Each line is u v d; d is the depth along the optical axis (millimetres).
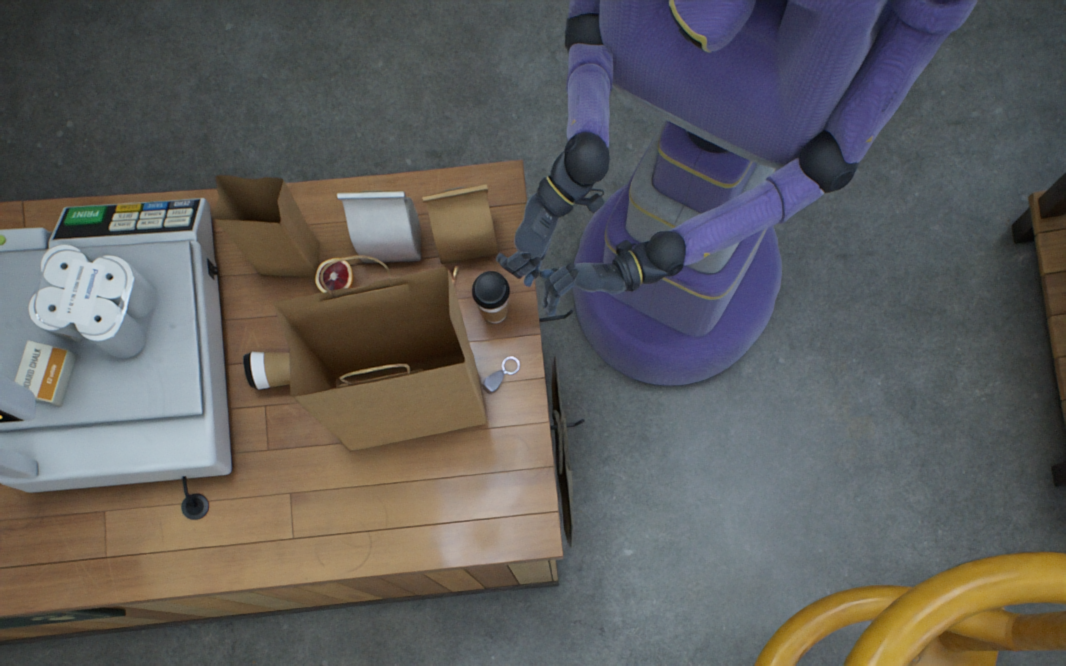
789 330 2560
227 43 2748
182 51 2749
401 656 2474
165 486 1616
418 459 1605
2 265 1558
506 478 1593
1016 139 2608
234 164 2697
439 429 1583
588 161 1380
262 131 2708
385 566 1579
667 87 1512
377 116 2701
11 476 1504
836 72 1319
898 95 1363
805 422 2521
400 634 2483
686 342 2380
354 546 1587
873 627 1431
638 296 2317
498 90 2697
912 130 2625
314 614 2501
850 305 2563
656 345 2384
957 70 2643
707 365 2429
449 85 2705
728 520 2491
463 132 2684
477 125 2685
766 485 2500
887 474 2491
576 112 1431
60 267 1469
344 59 2729
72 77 2749
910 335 2543
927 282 2562
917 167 2610
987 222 2579
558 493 2521
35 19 2776
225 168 2696
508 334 1631
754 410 2532
